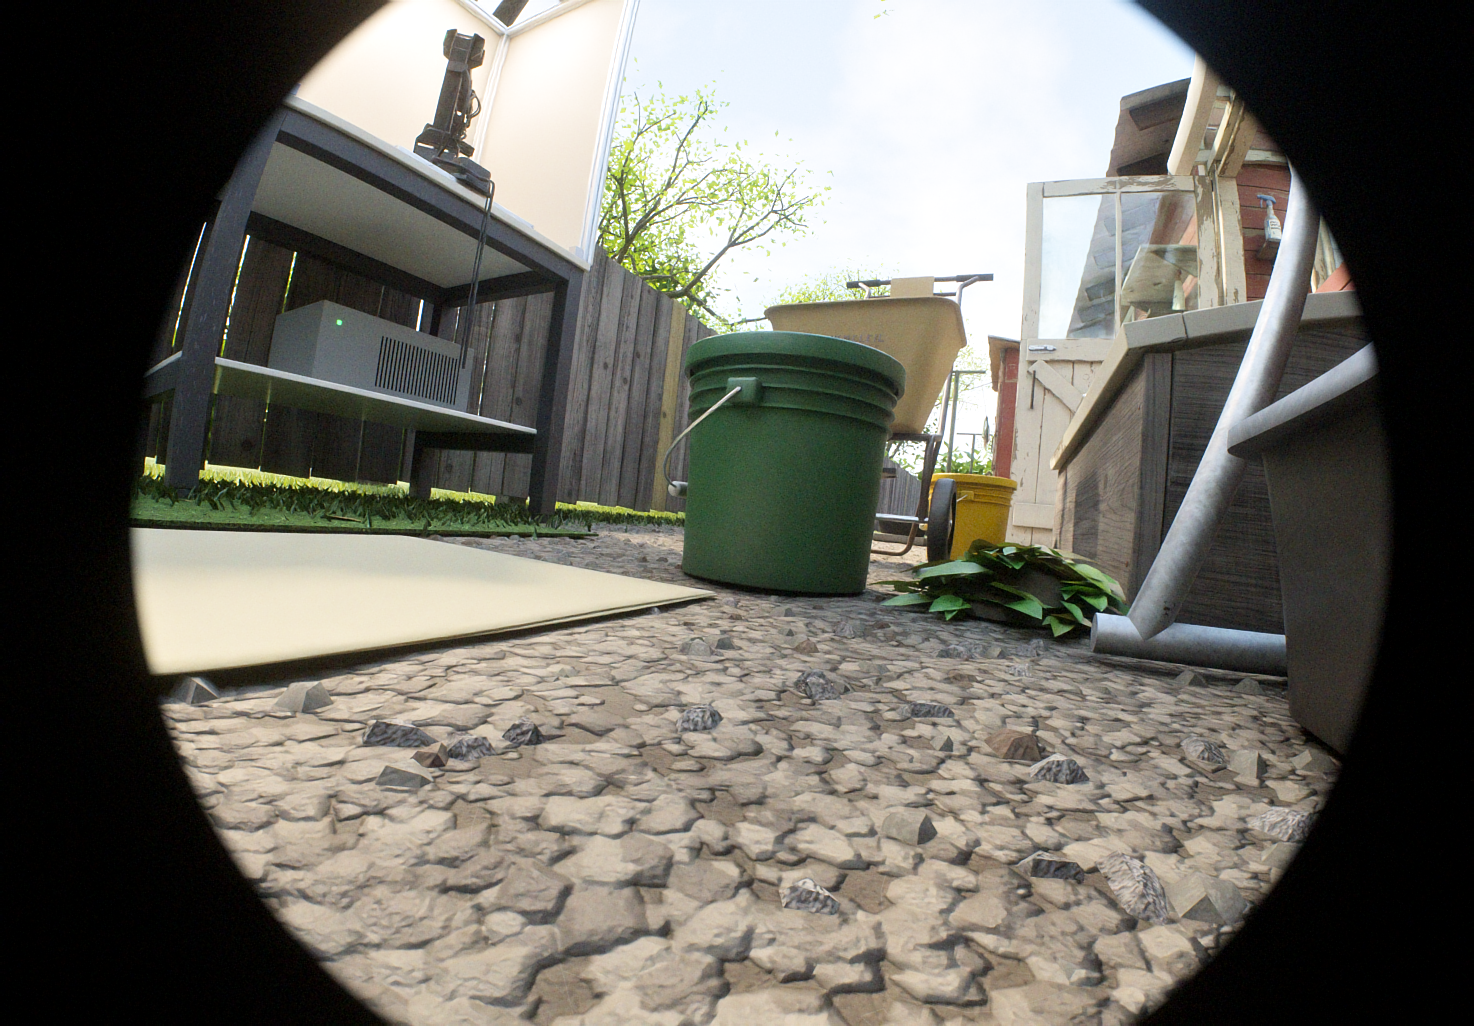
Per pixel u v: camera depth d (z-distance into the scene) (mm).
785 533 530
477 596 330
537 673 218
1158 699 271
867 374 549
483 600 320
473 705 176
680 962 83
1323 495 188
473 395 1913
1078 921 96
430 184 1011
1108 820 141
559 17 1591
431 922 82
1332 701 177
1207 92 1806
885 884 108
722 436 551
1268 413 207
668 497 3105
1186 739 198
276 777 112
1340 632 175
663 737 177
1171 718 233
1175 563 337
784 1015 73
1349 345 481
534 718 174
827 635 375
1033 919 96
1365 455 154
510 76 1667
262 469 1312
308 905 77
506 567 471
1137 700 265
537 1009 69
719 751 171
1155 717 235
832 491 539
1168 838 131
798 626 395
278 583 286
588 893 97
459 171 1067
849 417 537
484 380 1954
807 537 533
